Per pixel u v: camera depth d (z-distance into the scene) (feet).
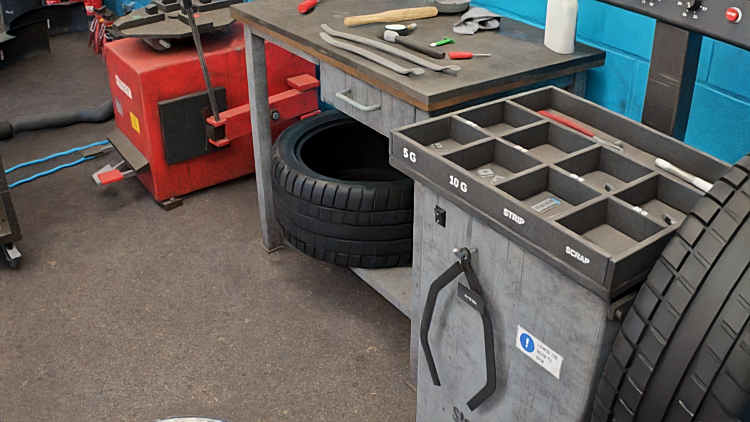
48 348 7.028
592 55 5.868
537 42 6.102
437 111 5.224
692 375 2.867
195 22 7.852
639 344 3.075
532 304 4.020
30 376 6.653
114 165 10.610
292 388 6.681
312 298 7.870
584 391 3.878
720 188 3.077
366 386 6.721
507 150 4.232
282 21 6.601
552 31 5.842
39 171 10.473
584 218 3.637
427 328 4.812
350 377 6.823
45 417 6.197
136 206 9.546
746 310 2.736
